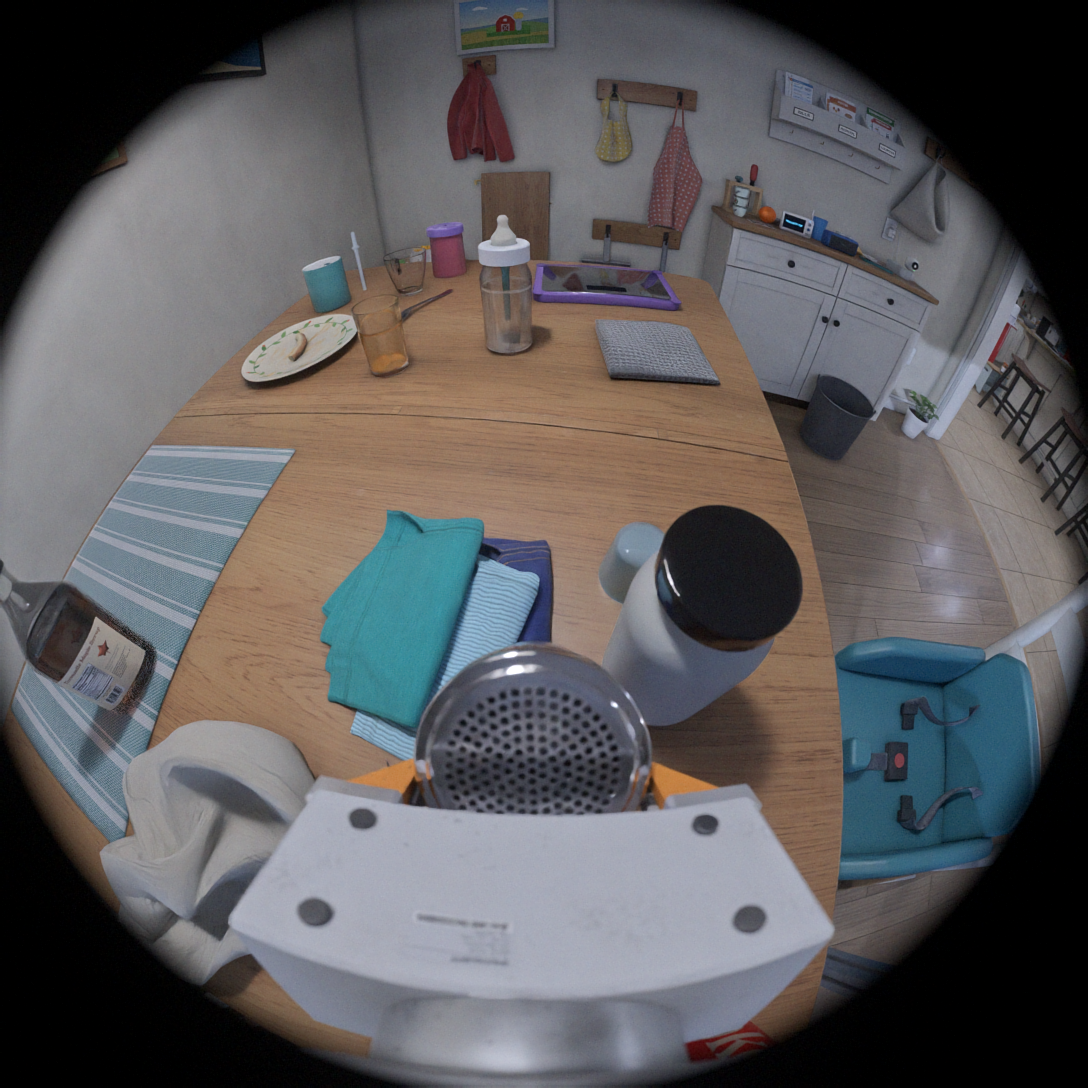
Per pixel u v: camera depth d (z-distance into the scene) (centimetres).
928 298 97.6
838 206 109.2
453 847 6.5
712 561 15.3
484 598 27.8
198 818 15.8
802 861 17.8
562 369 49.6
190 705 24.6
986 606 101.4
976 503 135.9
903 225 100.4
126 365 63.2
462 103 106.6
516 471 38.9
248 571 32.5
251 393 51.0
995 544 119.6
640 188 132.6
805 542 33.4
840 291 114.9
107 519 36.8
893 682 44.4
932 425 160.9
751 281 125.4
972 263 92.8
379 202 149.9
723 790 9.2
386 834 6.6
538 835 6.9
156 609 29.4
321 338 58.2
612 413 44.1
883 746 39.0
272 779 15.9
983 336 107.4
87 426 55.8
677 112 99.7
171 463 42.3
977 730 30.6
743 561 15.2
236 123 59.4
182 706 24.4
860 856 27.6
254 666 27.2
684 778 10.7
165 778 15.2
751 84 78.9
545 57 88.0
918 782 34.4
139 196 45.2
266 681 26.5
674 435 41.9
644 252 157.2
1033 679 76.8
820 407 139.6
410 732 23.9
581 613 30.1
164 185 50.4
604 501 36.5
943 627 99.6
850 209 107.6
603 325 54.1
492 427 42.8
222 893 15.1
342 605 29.6
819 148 90.7
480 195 145.8
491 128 111.7
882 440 160.9
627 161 123.4
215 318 88.9
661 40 73.0
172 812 15.2
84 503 58.2
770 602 14.1
